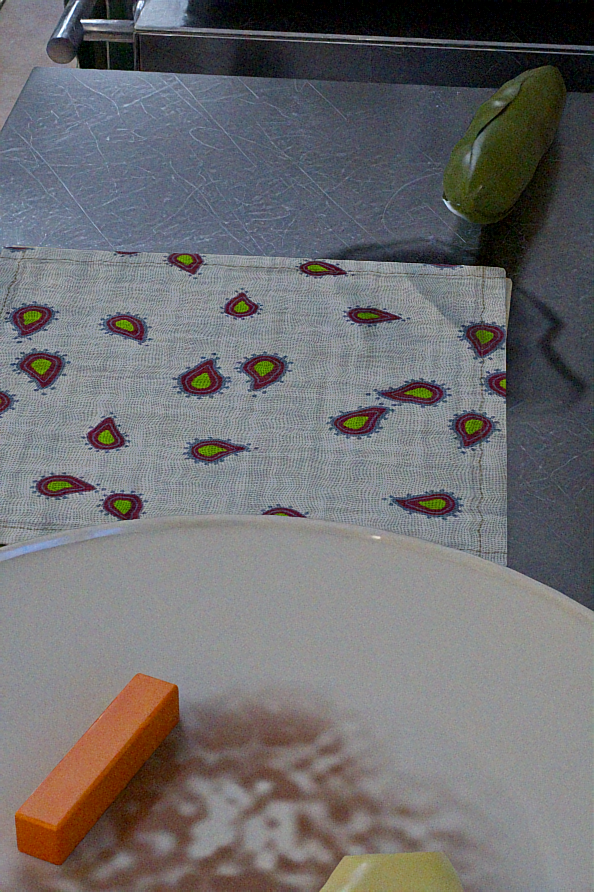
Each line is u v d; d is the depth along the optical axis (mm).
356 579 623
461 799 561
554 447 787
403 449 781
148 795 560
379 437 787
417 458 776
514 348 845
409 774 568
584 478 770
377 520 744
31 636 604
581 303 875
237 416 798
